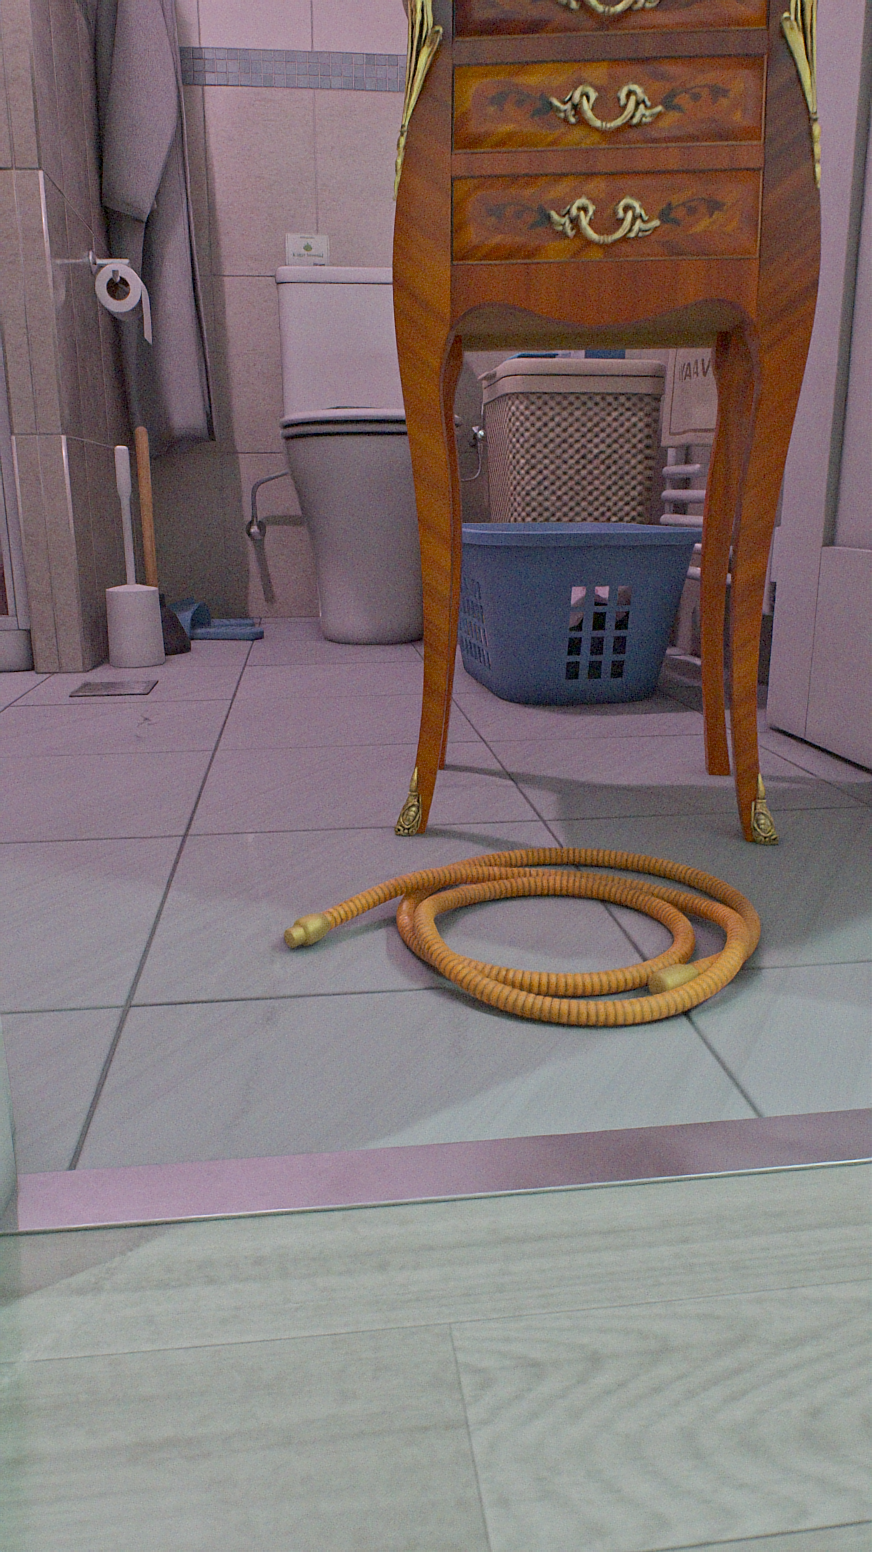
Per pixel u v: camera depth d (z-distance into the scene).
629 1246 0.425
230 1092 0.538
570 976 0.635
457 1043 0.585
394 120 2.392
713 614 1.102
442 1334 0.380
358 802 1.047
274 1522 0.309
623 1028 0.600
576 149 0.785
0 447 1.747
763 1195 0.455
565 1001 0.603
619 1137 0.493
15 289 1.665
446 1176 0.466
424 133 0.792
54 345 1.694
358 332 2.338
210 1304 0.395
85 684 1.698
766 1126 0.501
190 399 2.235
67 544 1.778
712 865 0.865
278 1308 0.393
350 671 1.836
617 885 0.782
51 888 0.821
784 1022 0.606
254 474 2.562
